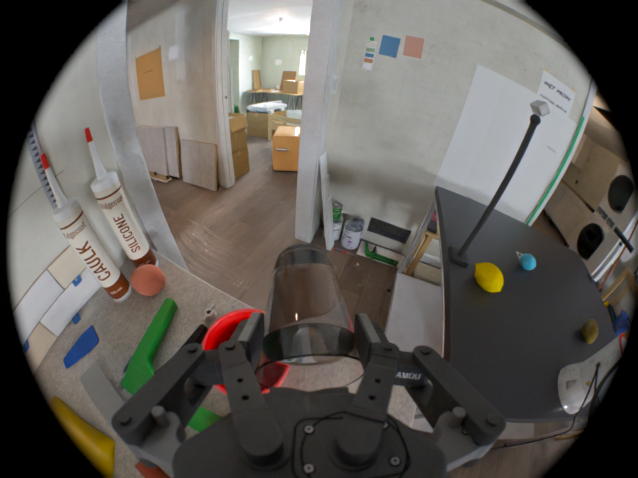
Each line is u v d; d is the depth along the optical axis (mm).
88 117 196
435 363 84
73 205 184
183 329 307
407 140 1273
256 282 1473
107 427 155
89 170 241
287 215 2064
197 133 1974
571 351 362
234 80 4182
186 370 73
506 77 757
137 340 272
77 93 152
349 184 1652
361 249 1817
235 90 4357
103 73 172
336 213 1708
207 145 1983
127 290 319
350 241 1763
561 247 793
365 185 1606
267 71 4587
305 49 3989
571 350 365
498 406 292
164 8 1010
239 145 2302
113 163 285
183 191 2206
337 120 1361
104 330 263
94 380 178
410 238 1742
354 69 1097
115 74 195
